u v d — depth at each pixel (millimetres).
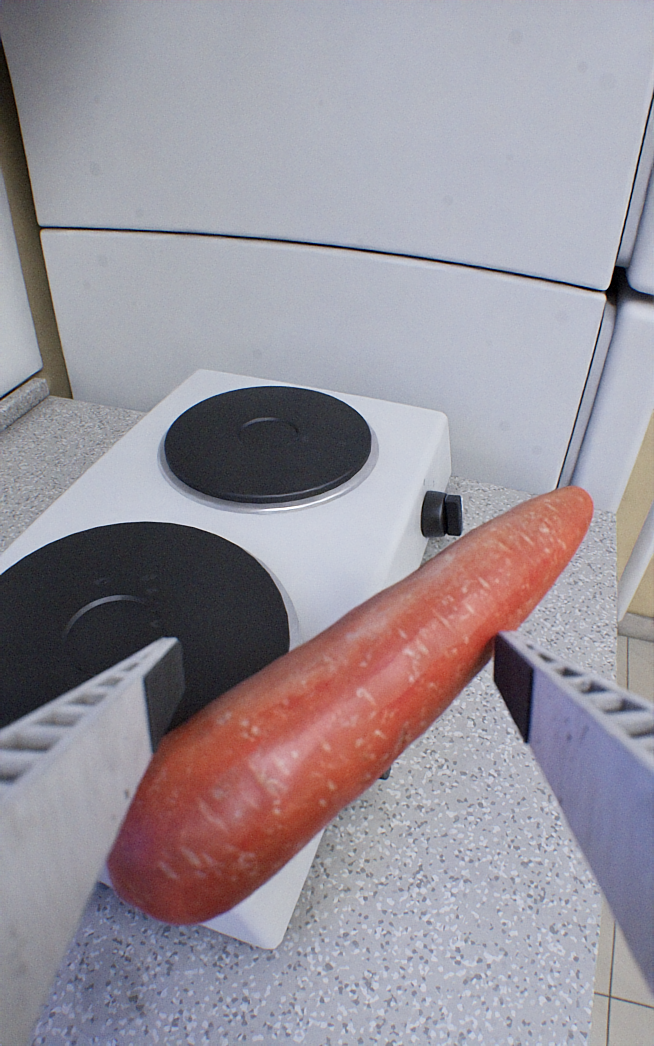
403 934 274
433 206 447
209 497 405
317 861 302
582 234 426
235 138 452
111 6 406
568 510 169
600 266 436
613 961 985
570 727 98
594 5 329
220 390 521
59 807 75
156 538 364
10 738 83
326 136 434
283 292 530
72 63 441
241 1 383
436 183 435
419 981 257
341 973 259
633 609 1546
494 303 482
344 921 278
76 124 475
